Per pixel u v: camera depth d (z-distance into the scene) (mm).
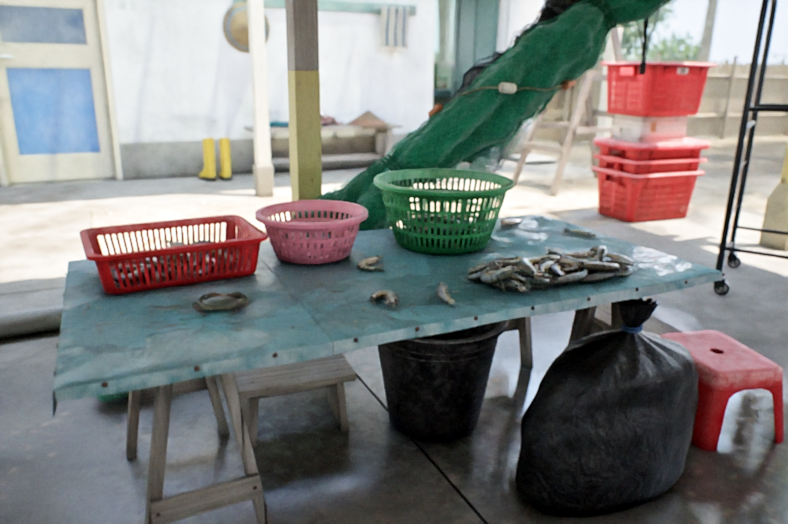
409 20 6024
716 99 9353
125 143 5229
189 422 1671
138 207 4272
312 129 2112
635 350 1305
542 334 2267
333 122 5750
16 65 4856
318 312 1153
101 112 5195
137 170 5325
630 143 3827
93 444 1567
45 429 1630
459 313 1157
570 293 1271
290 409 1742
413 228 1509
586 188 5215
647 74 3703
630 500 1328
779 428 1602
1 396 1790
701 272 1419
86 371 917
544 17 2241
